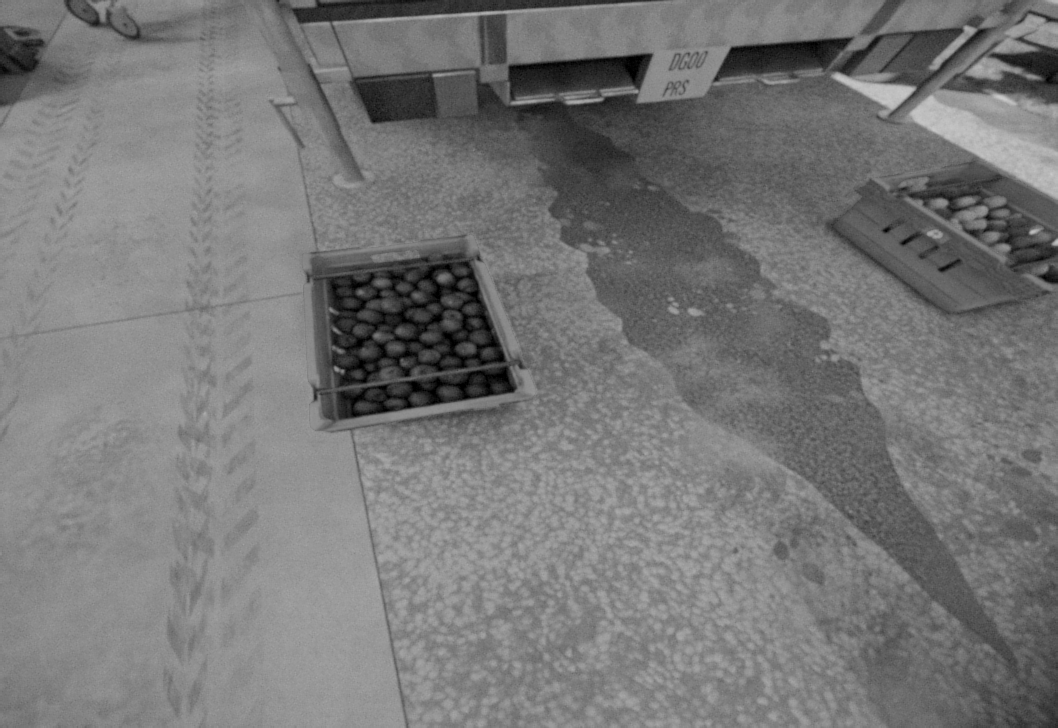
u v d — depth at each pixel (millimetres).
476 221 1153
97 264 1034
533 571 664
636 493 734
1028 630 626
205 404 819
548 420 813
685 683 585
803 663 599
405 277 846
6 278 1002
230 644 601
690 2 654
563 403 834
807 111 1545
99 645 598
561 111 1515
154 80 1604
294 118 1458
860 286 1033
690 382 866
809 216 1189
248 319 942
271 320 942
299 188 1225
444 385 725
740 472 757
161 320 937
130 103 1499
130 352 886
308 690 573
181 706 561
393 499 722
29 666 583
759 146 1405
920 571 670
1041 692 585
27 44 1745
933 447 790
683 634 617
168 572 652
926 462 775
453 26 613
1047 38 1981
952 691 584
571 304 984
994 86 1687
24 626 609
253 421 800
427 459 765
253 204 1179
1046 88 1698
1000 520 717
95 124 1413
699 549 684
